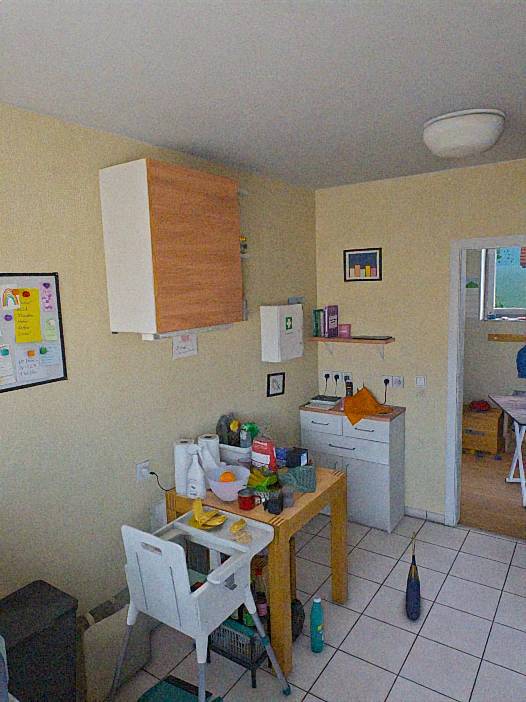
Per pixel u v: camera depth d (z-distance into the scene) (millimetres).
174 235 2128
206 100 1873
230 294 2474
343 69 1637
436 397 3493
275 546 2151
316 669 2286
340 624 2578
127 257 2134
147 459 2497
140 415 2443
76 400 2135
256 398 3285
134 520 2445
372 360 3729
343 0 1230
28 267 1925
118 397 2324
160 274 2072
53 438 2052
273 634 2226
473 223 3207
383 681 2205
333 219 3756
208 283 2330
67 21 1284
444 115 2107
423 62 1604
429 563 3097
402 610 2670
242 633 2215
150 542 1795
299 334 3421
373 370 3735
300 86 1768
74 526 2158
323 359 3965
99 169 2161
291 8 1258
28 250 1922
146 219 2039
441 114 2129
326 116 2104
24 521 1964
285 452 2813
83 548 2203
